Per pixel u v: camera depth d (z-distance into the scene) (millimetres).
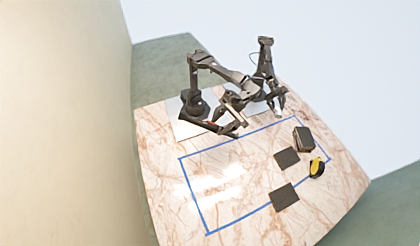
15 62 321
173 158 802
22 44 351
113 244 602
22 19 336
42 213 311
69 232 384
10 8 269
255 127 926
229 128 490
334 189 639
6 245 157
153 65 2778
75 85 751
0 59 257
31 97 396
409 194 323
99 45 1264
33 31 407
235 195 672
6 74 283
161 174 744
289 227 554
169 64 2773
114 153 1097
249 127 926
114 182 928
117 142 1231
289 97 1106
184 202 655
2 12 238
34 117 399
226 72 547
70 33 734
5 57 276
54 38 565
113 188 881
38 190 332
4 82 275
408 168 465
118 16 2413
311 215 574
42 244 256
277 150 818
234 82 518
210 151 828
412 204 271
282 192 650
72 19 759
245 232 561
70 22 733
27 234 227
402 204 318
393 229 263
